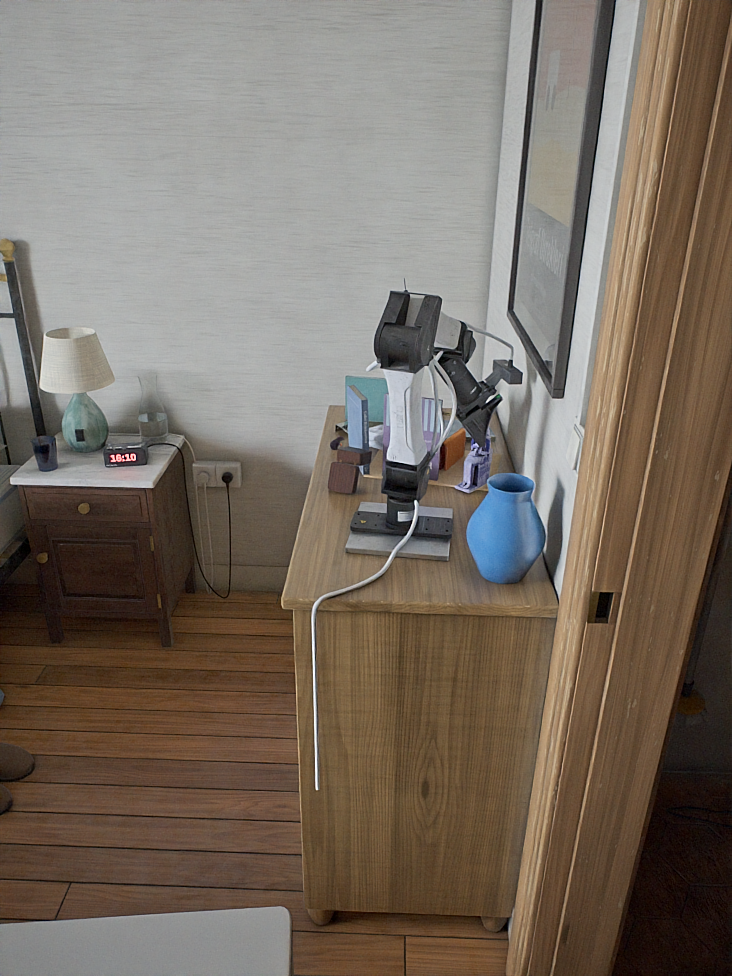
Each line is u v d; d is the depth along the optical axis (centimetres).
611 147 107.2
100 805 201.5
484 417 163.0
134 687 243.3
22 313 246.7
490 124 220.9
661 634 112.5
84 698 238.4
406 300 134.8
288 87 218.5
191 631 270.1
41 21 213.3
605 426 101.9
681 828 197.5
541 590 133.8
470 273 239.5
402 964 164.7
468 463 166.6
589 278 117.3
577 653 116.5
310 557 142.8
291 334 249.9
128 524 240.6
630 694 117.6
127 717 231.1
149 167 229.0
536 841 137.4
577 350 123.7
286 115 221.6
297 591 132.5
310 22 211.3
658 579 108.4
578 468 117.5
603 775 125.1
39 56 217.1
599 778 125.4
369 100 219.2
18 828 194.7
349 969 163.6
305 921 173.2
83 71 218.4
